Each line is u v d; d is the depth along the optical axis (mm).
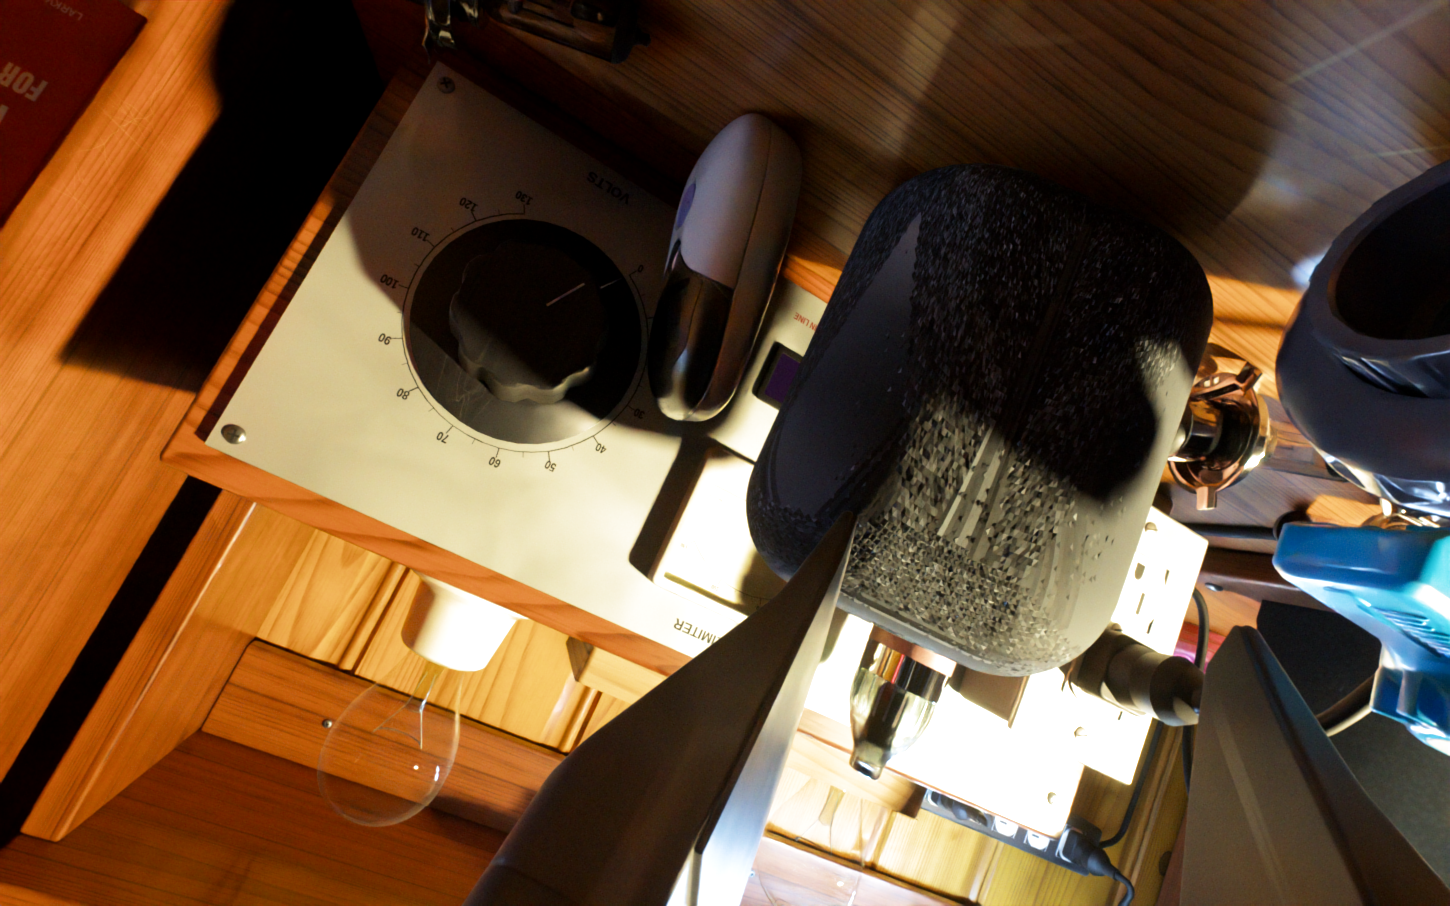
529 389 225
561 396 238
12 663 305
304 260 229
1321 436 124
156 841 370
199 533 361
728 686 89
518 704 567
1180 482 234
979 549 140
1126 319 148
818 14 163
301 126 314
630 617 255
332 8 292
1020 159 177
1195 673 235
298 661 506
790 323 279
